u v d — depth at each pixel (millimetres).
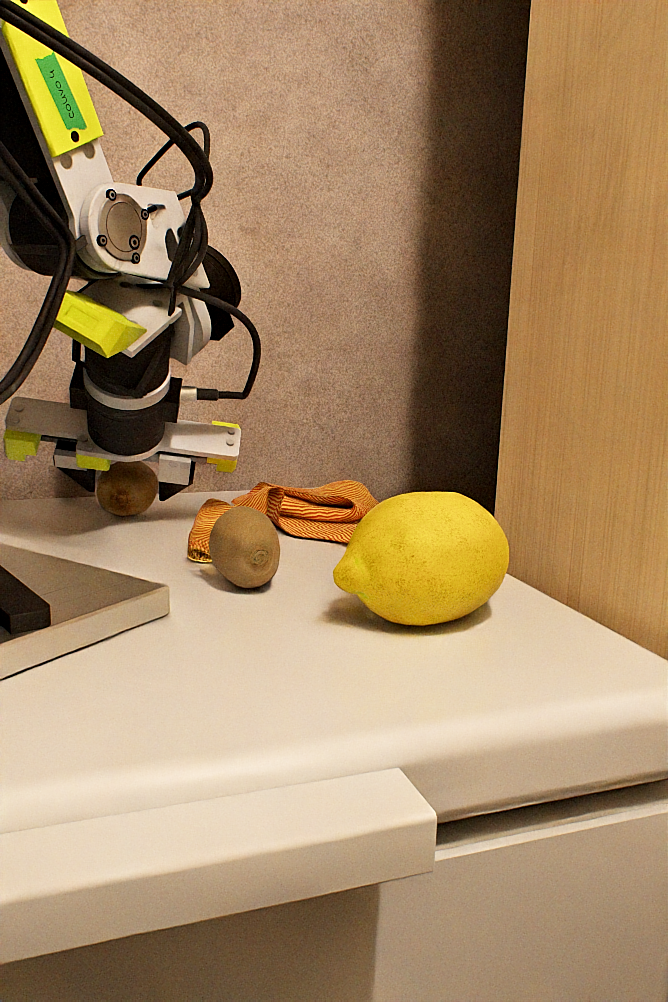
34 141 448
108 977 317
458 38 896
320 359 918
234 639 434
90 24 776
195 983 331
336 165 880
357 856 299
